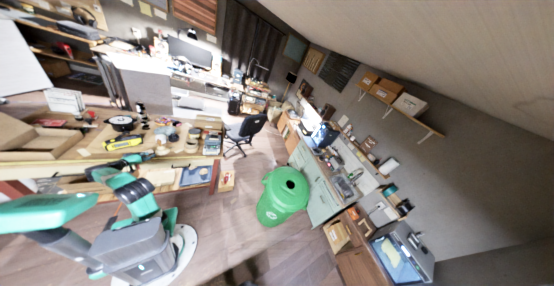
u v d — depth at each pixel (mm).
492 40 453
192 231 1260
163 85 1805
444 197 1195
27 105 1414
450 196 1166
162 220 798
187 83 2741
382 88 1532
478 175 1055
